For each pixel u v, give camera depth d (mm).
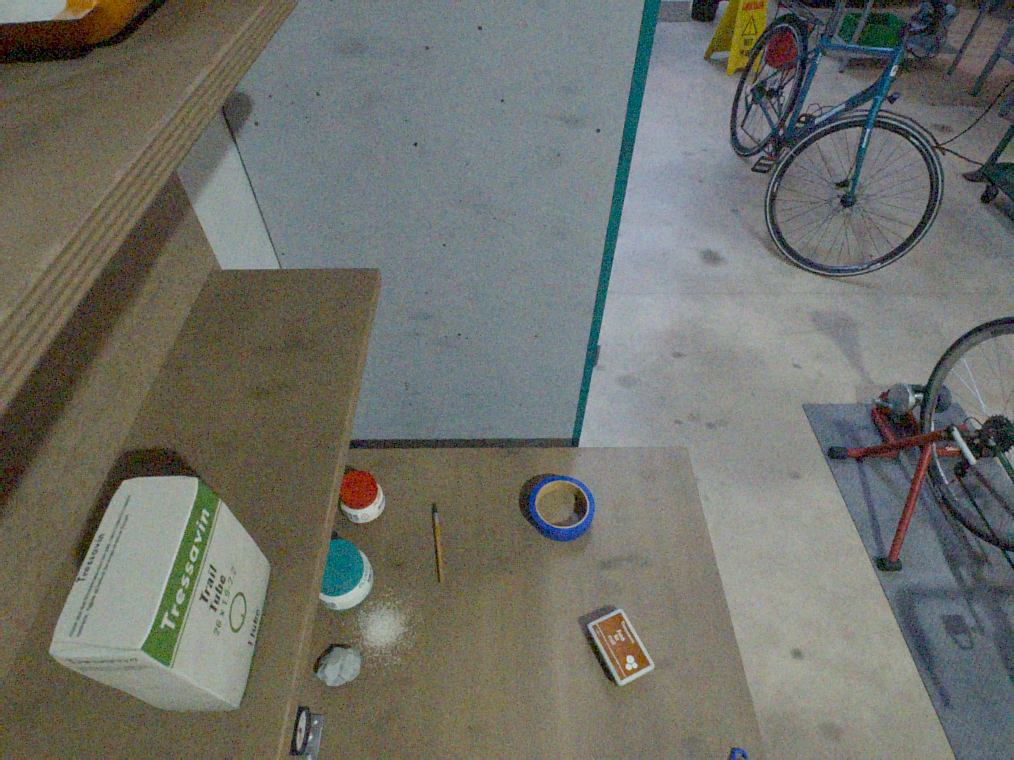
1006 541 1580
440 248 808
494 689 697
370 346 961
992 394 2170
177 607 263
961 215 2976
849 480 1918
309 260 822
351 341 527
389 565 801
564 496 872
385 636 738
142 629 242
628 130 682
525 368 1006
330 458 443
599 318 921
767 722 1454
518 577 790
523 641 734
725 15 4087
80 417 407
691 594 773
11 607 345
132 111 213
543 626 747
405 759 649
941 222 2932
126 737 320
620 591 777
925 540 1774
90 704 330
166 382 495
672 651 726
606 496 872
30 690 335
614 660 700
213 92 246
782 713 1467
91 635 240
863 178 3216
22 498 355
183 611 268
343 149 693
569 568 798
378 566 800
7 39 242
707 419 2094
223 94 255
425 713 680
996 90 4045
